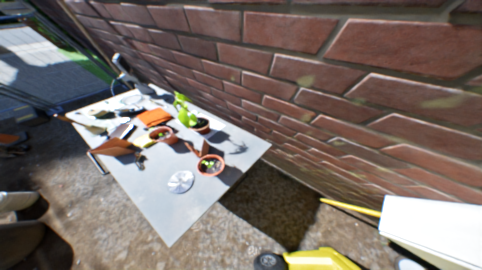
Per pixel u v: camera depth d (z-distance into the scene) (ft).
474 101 0.562
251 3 0.732
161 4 1.121
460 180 0.896
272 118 1.628
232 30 0.935
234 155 1.644
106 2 1.597
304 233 2.608
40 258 2.417
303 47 0.768
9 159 3.870
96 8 1.869
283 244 2.501
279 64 0.947
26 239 2.400
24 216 2.876
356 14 0.551
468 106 0.584
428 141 0.803
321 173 2.194
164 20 1.257
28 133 4.576
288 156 2.416
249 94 1.482
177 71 2.087
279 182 3.299
